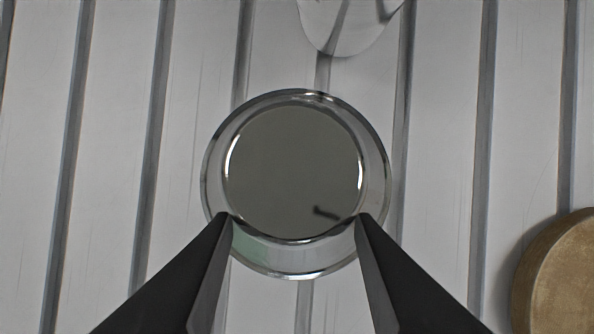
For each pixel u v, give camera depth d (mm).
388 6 204
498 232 285
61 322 283
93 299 284
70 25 299
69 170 301
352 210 113
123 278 285
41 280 286
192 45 297
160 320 87
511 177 288
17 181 291
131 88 295
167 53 309
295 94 167
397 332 89
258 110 116
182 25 298
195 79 295
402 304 94
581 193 287
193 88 295
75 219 289
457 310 91
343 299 283
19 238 288
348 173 114
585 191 287
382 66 295
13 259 287
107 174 291
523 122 291
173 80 295
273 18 298
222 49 297
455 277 283
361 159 114
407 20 309
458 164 289
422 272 107
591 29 295
